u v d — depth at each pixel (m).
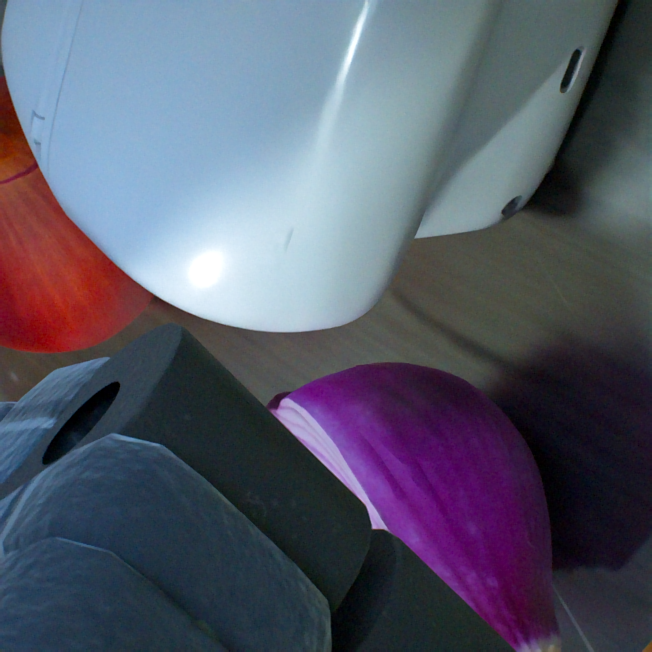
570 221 0.314
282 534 0.087
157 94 0.234
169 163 0.236
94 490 0.078
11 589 0.073
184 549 0.078
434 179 0.248
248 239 0.236
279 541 0.087
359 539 0.091
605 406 0.312
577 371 0.317
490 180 0.294
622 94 0.301
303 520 0.088
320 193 0.232
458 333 0.341
